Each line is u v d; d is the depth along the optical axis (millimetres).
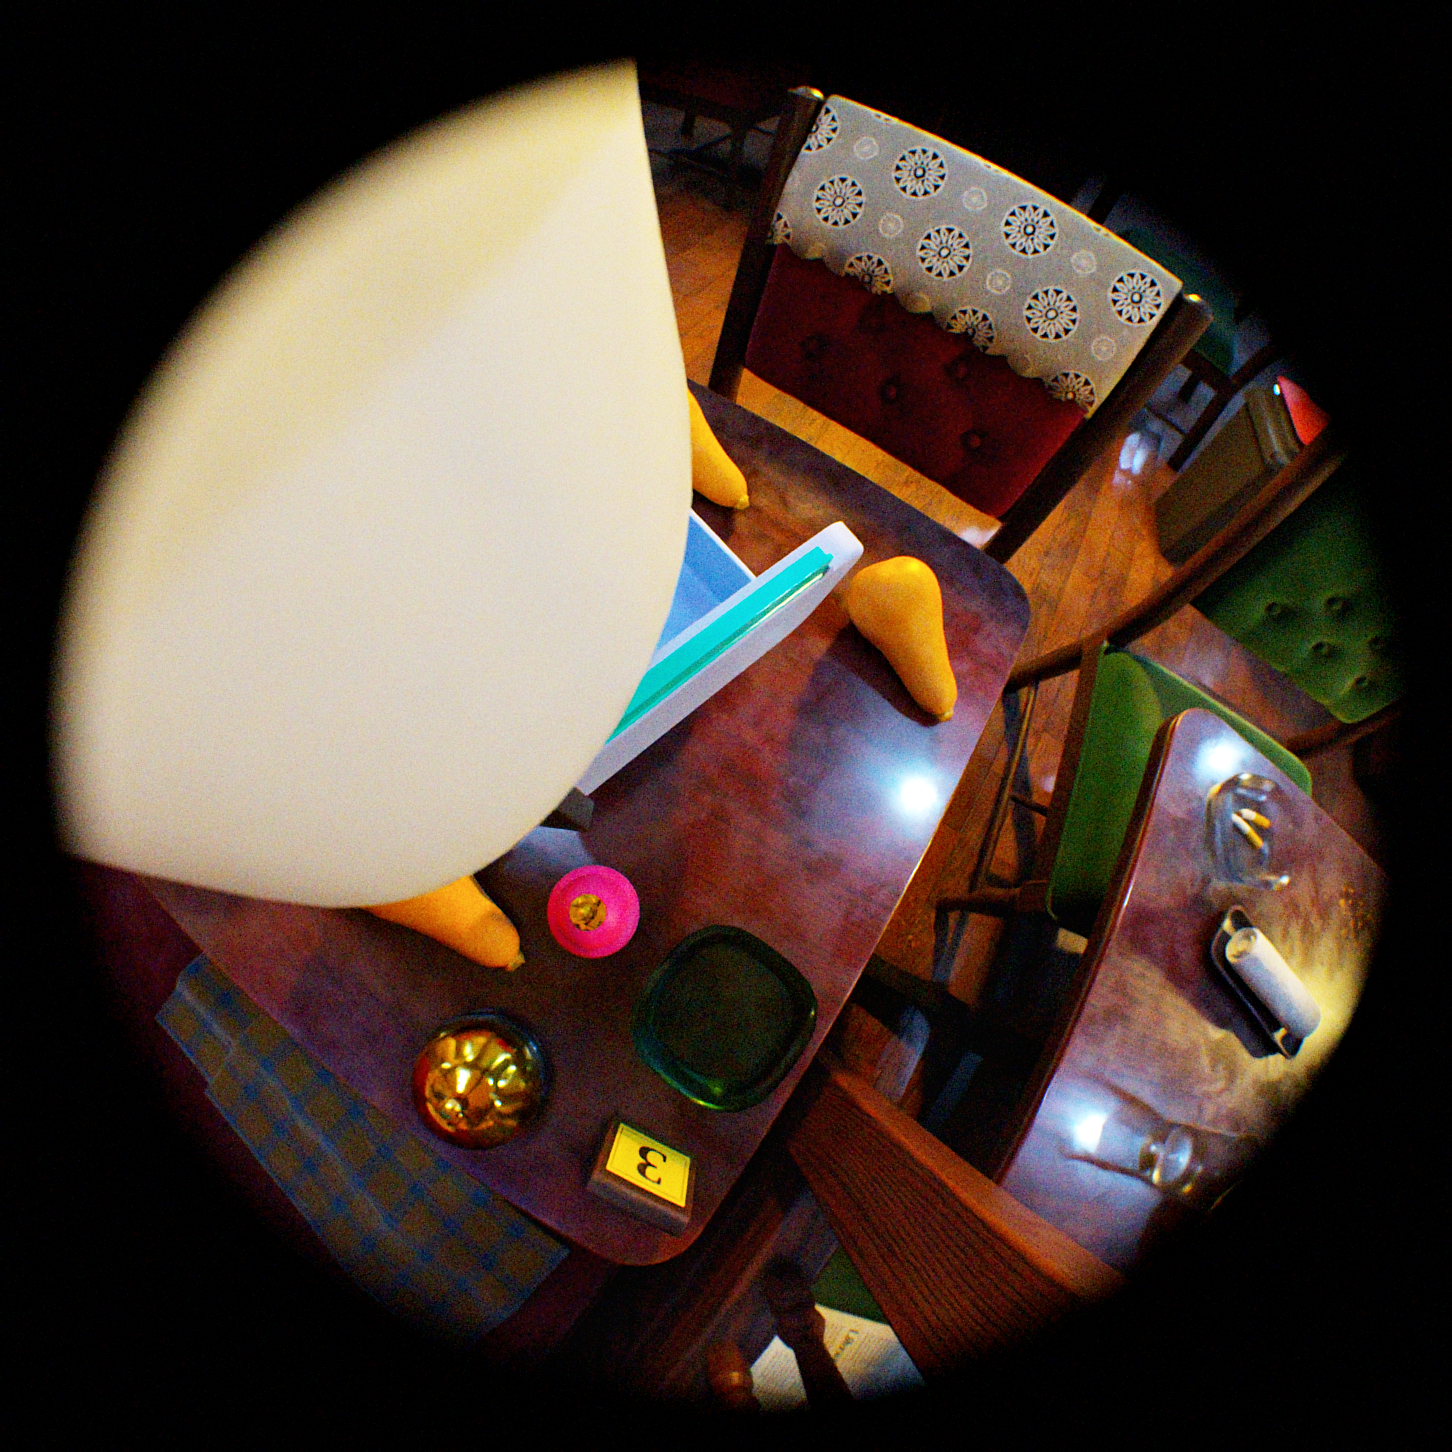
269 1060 454
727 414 479
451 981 335
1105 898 426
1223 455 1116
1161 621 736
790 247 533
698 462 416
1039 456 587
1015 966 958
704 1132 328
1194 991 389
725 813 385
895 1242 227
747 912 369
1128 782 697
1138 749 711
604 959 351
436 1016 327
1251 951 369
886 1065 941
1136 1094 362
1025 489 635
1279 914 418
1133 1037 374
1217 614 673
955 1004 923
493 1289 423
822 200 481
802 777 398
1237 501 1078
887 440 667
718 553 383
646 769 387
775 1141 469
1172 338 429
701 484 427
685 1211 270
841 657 427
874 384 624
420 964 335
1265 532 566
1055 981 1015
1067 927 737
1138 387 481
